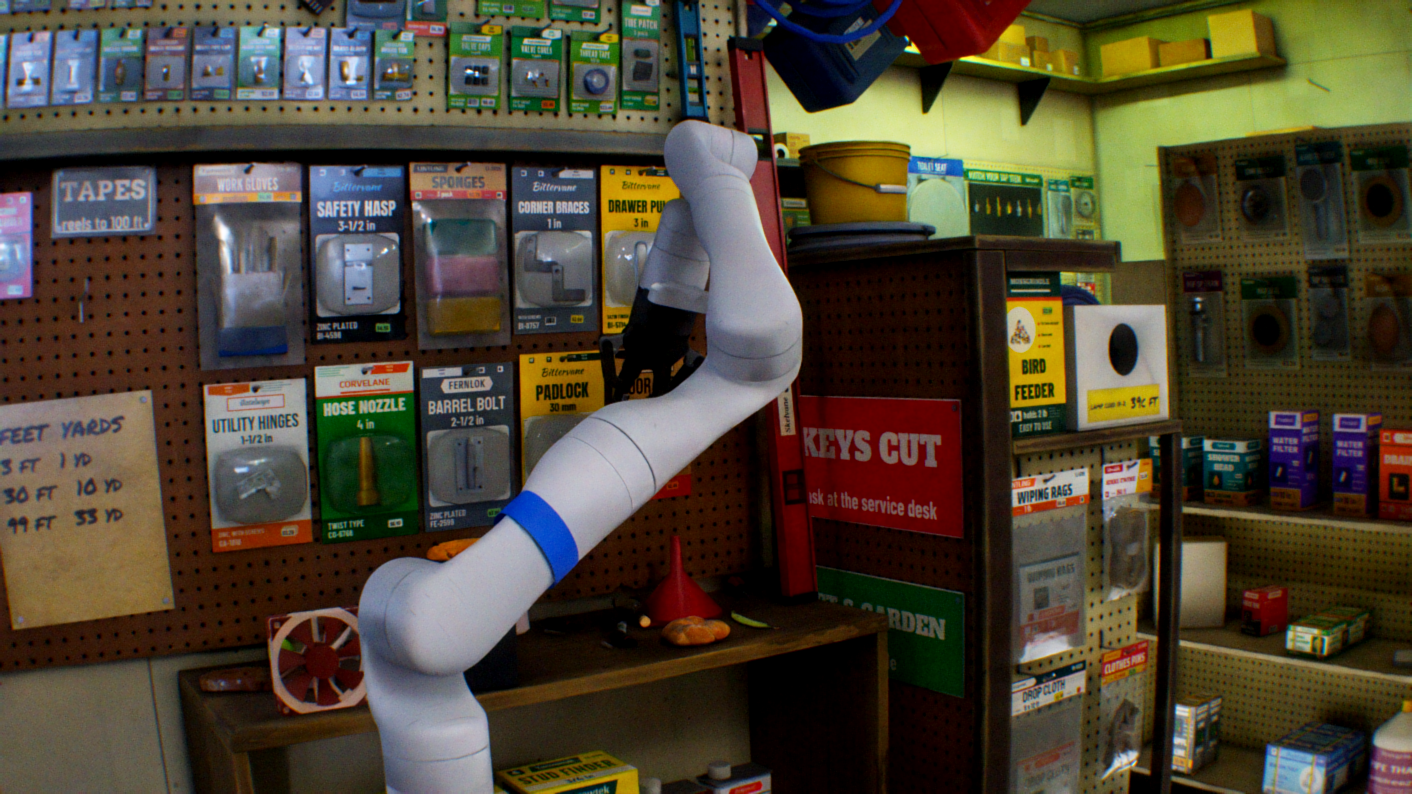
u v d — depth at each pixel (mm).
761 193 2012
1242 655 2999
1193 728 3164
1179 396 3484
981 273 1729
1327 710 3063
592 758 1831
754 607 1991
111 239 1584
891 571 1953
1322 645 2799
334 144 1672
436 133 1750
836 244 2097
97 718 1608
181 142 1559
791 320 1194
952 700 1851
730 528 2124
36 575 1539
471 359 1873
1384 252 2840
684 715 2118
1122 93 5714
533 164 1913
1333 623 2838
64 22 1521
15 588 1522
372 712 1041
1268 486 3232
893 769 1975
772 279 1222
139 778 1640
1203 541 3267
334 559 1771
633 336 1512
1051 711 1970
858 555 2019
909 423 1890
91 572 1581
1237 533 3332
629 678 1653
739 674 2174
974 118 5461
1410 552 2827
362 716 1462
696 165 1392
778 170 4688
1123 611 2057
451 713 1036
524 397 1902
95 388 1581
